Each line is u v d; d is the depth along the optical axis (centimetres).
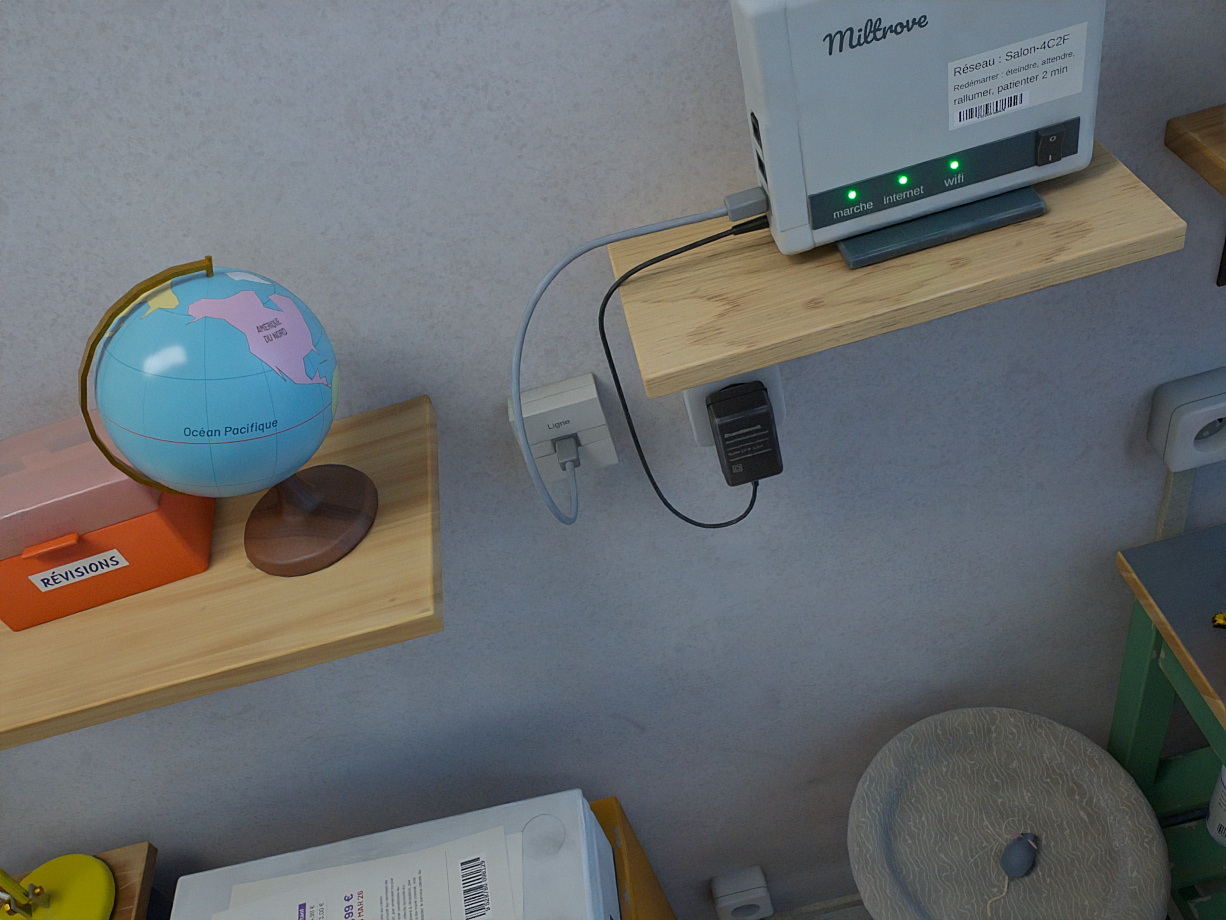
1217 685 87.3
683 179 68.5
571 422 77.4
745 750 118.0
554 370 77.7
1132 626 104.0
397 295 71.5
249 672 63.5
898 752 109.3
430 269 70.4
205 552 69.8
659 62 63.0
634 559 93.3
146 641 66.3
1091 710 122.6
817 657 107.6
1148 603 94.9
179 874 119.4
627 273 66.2
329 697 100.9
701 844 131.9
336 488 69.4
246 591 67.2
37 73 58.5
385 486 71.1
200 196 64.7
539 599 95.3
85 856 108.1
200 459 56.6
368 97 62.0
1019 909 99.0
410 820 118.3
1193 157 68.2
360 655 97.2
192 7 57.3
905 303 59.0
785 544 94.8
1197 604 92.9
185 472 57.3
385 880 99.1
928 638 108.0
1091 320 81.6
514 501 86.4
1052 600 106.4
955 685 114.8
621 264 68.6
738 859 136.2
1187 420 84.9
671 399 81.2
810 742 118.8
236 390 55.6
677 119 65.6
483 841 99.4
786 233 61.5
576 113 64.4
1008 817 105.2
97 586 68.4
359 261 69.3
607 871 103.8
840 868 142.2
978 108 57.6
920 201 61.2
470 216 68.2
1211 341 84.9
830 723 116.6
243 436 56.5
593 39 61.5
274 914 99.4
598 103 64.2
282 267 68.8
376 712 103.5
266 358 56.5
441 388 77.4
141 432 56.0
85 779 104.5
